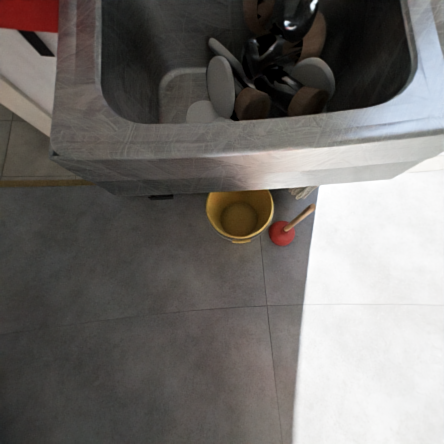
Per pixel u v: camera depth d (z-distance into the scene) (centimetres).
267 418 88.2
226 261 103.3
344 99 32.3
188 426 88.0
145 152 20.2
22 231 108.7
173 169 22.6
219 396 89.9
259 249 104.6
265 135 20.7
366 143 20.5
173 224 108.6
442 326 96.0
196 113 34.9
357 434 87.2
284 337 94.7
